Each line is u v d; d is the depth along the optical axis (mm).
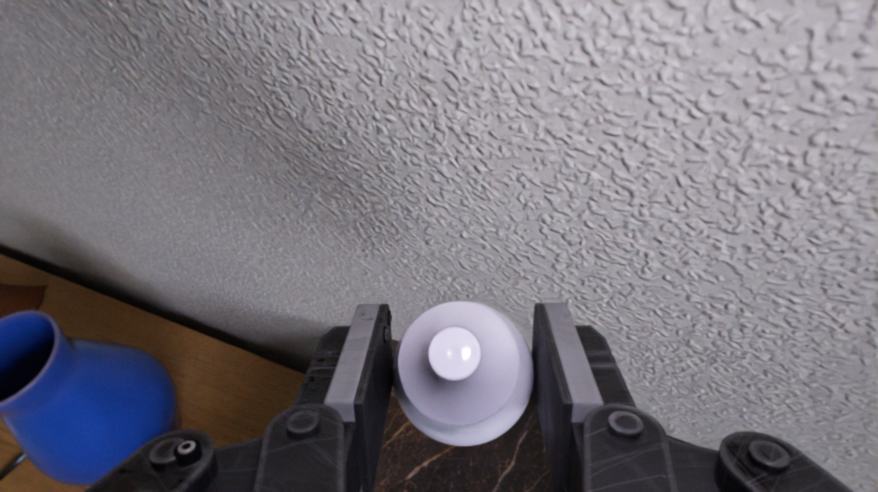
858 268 173
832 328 200
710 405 284
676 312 231
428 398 100
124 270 547
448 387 94
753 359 236
